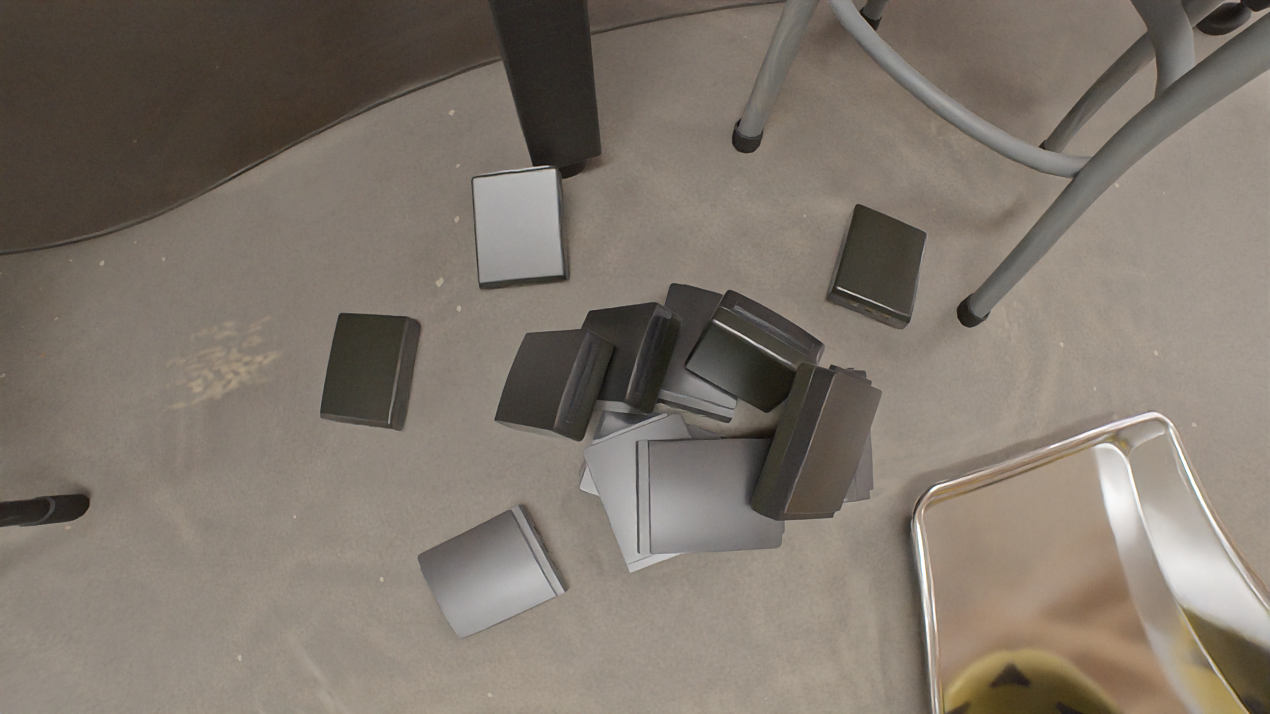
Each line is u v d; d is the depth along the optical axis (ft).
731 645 1.378
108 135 1.828
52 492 1.437
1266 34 0.674
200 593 1.361
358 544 1.430
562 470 1.497
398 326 1.498
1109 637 1.340
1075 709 1.287
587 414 1.311
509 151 1.753
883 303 1.526
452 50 1.887
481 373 1.563
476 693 1.329
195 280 1.644
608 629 1.388
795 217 1.695
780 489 1.096
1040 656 1.330
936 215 1.711
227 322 1.600
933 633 1.211
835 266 1.631
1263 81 1.936
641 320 1.337
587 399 1.311
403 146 1.766
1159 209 1.764
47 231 1.700
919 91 1.046
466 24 1.927
